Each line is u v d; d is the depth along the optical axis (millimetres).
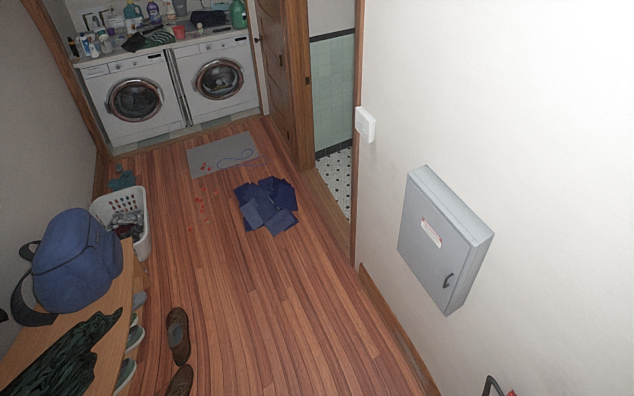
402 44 1192
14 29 2070
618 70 602
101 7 3233
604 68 625
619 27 584
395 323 1850
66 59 2508
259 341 1890
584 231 734
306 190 2846
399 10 1160
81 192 2331
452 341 1367
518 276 949
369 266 2038
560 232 792
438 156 1164
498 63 850
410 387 1731
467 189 1070
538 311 909
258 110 3767
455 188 1123
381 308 1984
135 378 1798
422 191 1143
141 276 2044
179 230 2499
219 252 2365
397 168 1441
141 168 3011
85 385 1438
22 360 1562
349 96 2985
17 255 1654
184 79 3247
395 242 1633
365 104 1565
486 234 997
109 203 2668
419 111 1198
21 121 1854
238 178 2946
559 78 715
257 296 2114
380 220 1729
